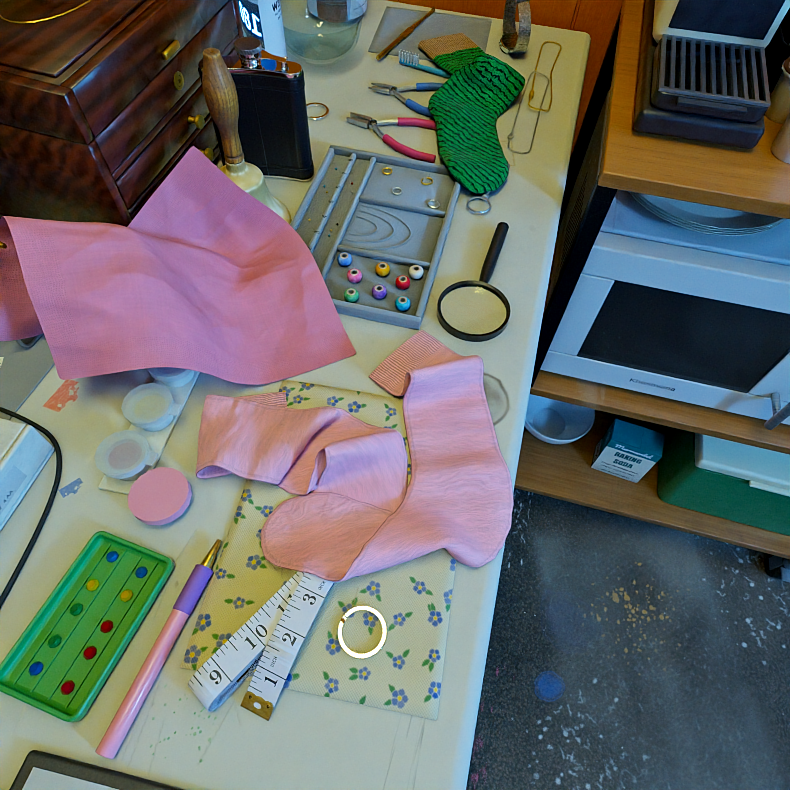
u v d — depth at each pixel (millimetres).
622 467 1090
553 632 1077
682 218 631
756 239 649
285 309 503
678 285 654
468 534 400
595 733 993
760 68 558
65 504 410
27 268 395
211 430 430
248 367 469
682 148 560
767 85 537
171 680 352
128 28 458
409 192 598
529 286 539
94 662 352
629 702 1020
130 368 410
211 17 545
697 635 1085
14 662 352
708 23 572
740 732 1003
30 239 398
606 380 822
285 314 502
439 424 449
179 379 454
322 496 413
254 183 520
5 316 447
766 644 1081
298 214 564
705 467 957
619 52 653
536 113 690
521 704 1012
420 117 679
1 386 458
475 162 612
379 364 484
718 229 627
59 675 349
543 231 580
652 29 629
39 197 507
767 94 529
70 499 412
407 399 454
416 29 784
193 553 393
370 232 564
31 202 516
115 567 383
